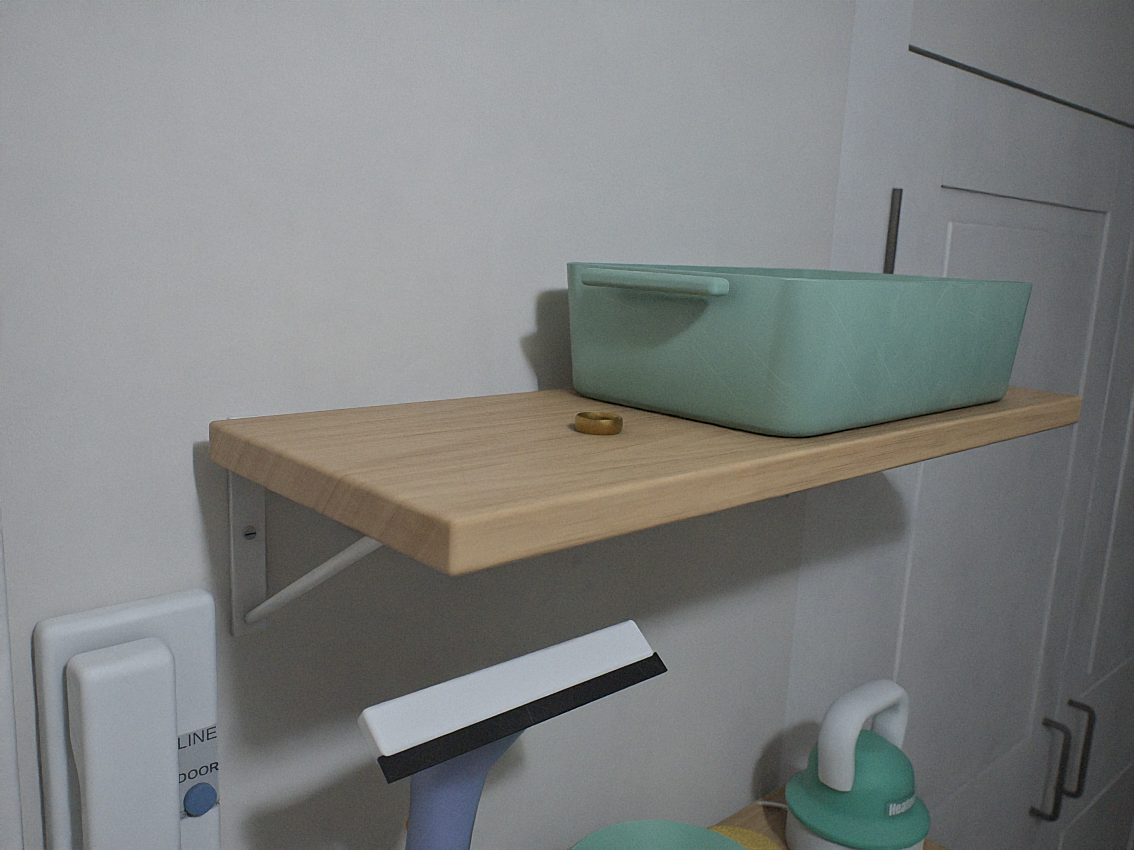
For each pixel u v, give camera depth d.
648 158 0.701
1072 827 1.773
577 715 0.755
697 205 0.747
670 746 0.848
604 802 0.797
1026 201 1.176
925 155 0.980
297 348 0.537
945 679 1.251
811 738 1.021
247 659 0.549
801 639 0.971
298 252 0.527
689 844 0.728
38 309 0.444
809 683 0.998
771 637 0.931
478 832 0.702
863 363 0.526
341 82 0.527
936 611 1.195
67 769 0.470
